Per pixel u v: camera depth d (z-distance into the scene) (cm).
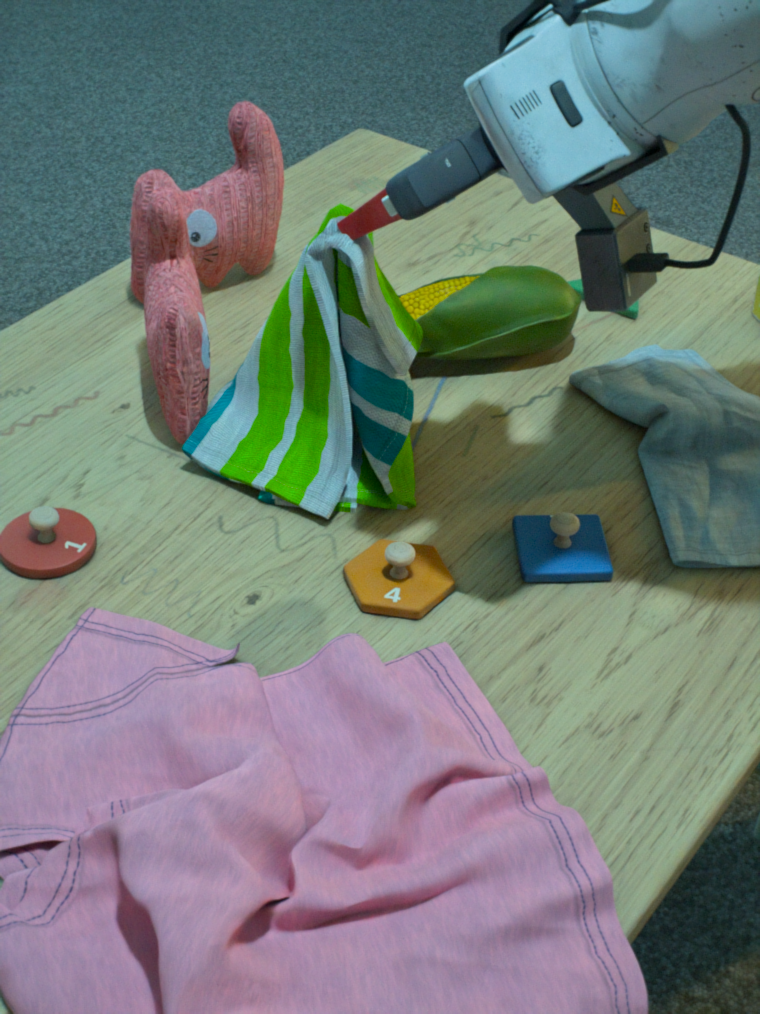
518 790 70.7
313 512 88.6
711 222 227.2
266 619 82.3
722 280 111.9
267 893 64.4
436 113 255.2
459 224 117.7
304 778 73.1
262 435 91.7
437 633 81.7
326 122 251.4
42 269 211.9
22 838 69.3
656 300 109.4
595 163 67.2
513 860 67.7
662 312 108.2
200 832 64.6
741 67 63.7
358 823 69.1
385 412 87.3
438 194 72.3
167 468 92.6
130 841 64.7
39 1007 61.6
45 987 62.2
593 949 65.9
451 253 114.1
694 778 74.1
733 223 227.2
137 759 73.3
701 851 134.8
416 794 69.4
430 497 90.9
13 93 258.1
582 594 84.5
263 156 104.0
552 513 90.0
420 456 94.1
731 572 86.2
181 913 61.9
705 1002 122.8
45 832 70.0
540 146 65.6
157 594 83.7
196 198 103.9
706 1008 122.3
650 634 82.0
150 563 85.7
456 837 69.8
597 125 67.4
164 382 91.3
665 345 104.7
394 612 82.3
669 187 235.9
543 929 66.0
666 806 72.7
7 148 241.5
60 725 75.5
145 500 90.1
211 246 105.2
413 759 69.6
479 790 70.1
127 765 73.1
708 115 67.8
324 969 64.3
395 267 112.3
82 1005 61.7
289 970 64.1
